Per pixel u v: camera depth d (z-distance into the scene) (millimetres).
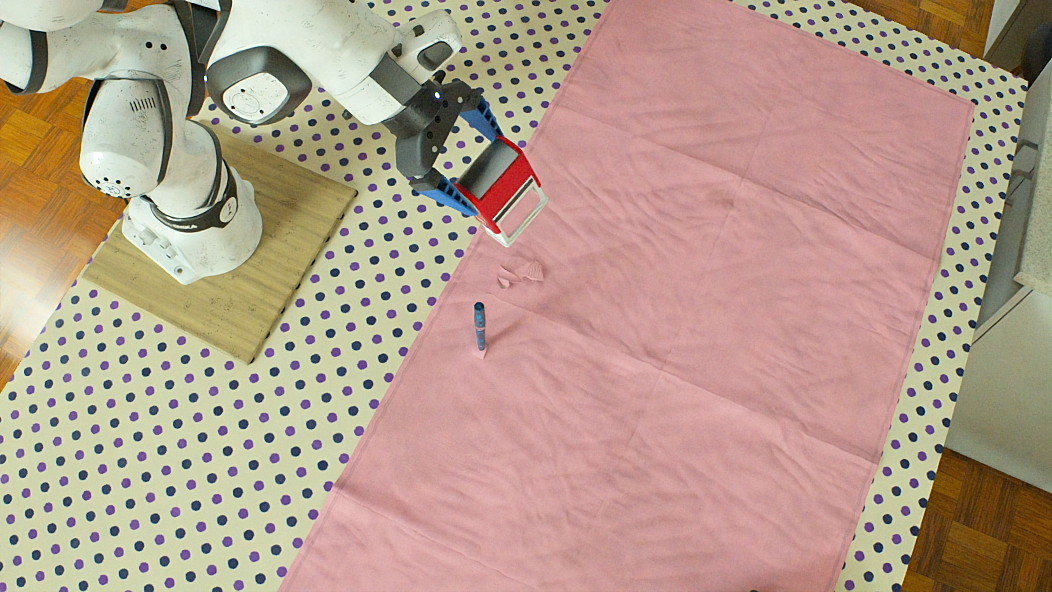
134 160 970
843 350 1313
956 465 2098
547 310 1321
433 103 877
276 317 1298
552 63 1511
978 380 1803
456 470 1222
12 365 2118
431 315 1314
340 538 1178
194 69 1054
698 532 1197
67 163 2366
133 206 1283
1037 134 1720
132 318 1296
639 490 1219
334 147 1428
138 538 1164
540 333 1308
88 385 1250
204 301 1300
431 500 1204
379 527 1185
